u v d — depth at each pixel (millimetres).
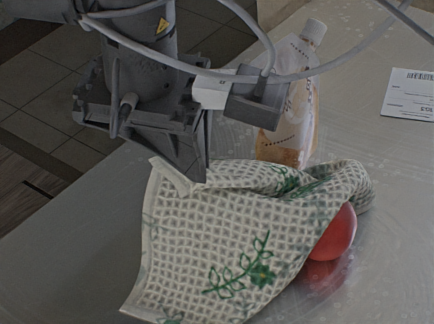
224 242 805
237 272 800
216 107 732
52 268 868
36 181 2261
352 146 965
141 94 722
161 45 698
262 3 1500
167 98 730
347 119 998
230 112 721
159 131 736
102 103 727
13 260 879
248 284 796
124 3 664
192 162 787
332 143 971
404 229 873
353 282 830
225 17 2733
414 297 812
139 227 900
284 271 798
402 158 946
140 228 899
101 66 759
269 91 722
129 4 664
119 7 667
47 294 845
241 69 733
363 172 856
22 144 2365
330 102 1021
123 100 715
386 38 1103
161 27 687
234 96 711
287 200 810
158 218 822
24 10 690
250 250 799
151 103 726
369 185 874
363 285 827
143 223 830
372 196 890
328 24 1133
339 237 823
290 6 1463
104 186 947
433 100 1009
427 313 798
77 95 742
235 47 2616
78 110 730
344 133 981
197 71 699
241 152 970
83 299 838
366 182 862
